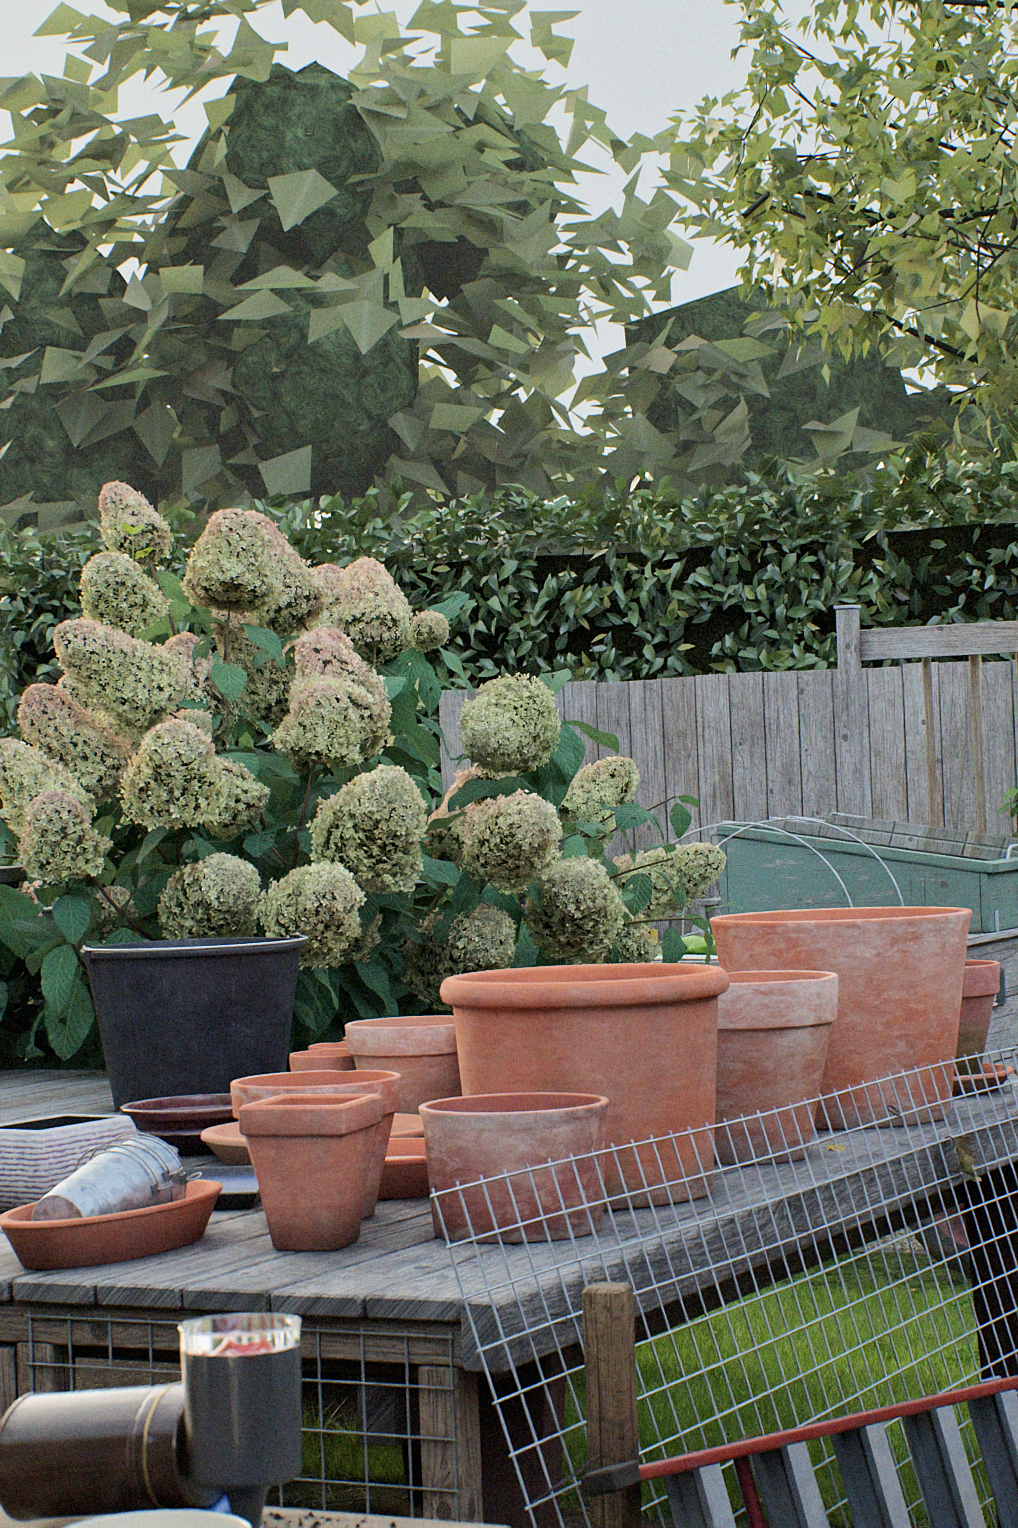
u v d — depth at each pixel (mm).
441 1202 3451
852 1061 4331
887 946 4315
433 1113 3441
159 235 41429
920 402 44410
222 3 39609
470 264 45017
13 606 16275
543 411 43627
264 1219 3675
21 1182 3797
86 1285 3252
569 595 14815
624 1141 3631
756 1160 3641
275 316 40161
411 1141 4003
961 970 4428
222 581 6061
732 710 12738
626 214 42646
